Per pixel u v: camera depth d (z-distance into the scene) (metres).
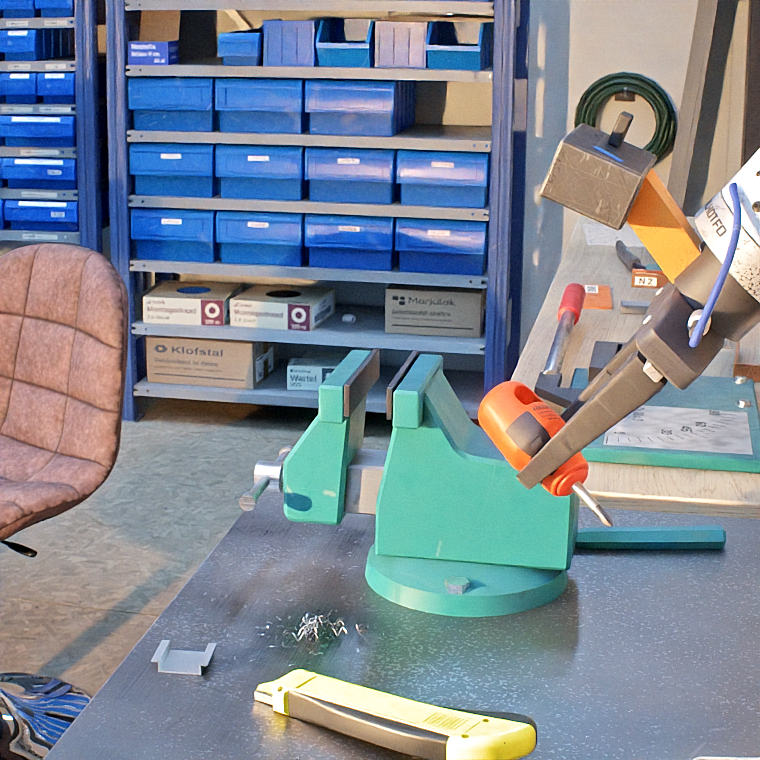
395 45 3.962
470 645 0.944
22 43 4.115
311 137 4.026
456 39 4.098
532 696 0.876
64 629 2.989
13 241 4.778
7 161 4.218
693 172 4.279
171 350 4.330
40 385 2.560
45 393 2.543
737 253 0.733
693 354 0.745
